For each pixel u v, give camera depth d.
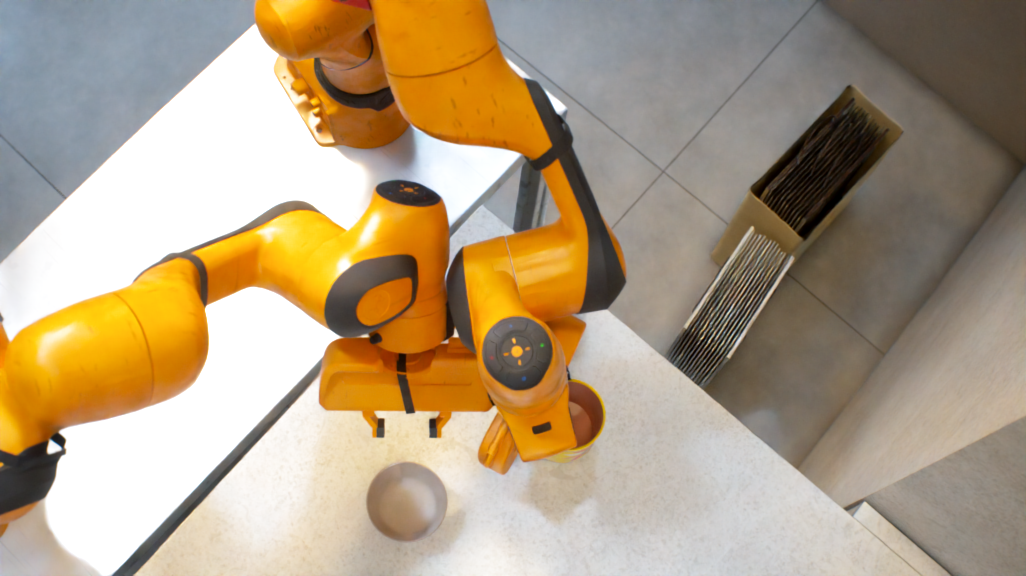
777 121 2.776
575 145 2.732
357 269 1.250
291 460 1.579
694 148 2.745
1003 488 1.282
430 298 1.349
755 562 1.571
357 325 1.267
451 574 1.548
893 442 1.709
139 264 1.744
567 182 1.244
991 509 1.343
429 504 1.561
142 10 2.778
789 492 1.600
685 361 2.409
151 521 1.640
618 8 2.839
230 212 1.774
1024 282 1.670
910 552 1.584
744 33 2.838
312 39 1.470
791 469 1.609
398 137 1.819
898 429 1.752
